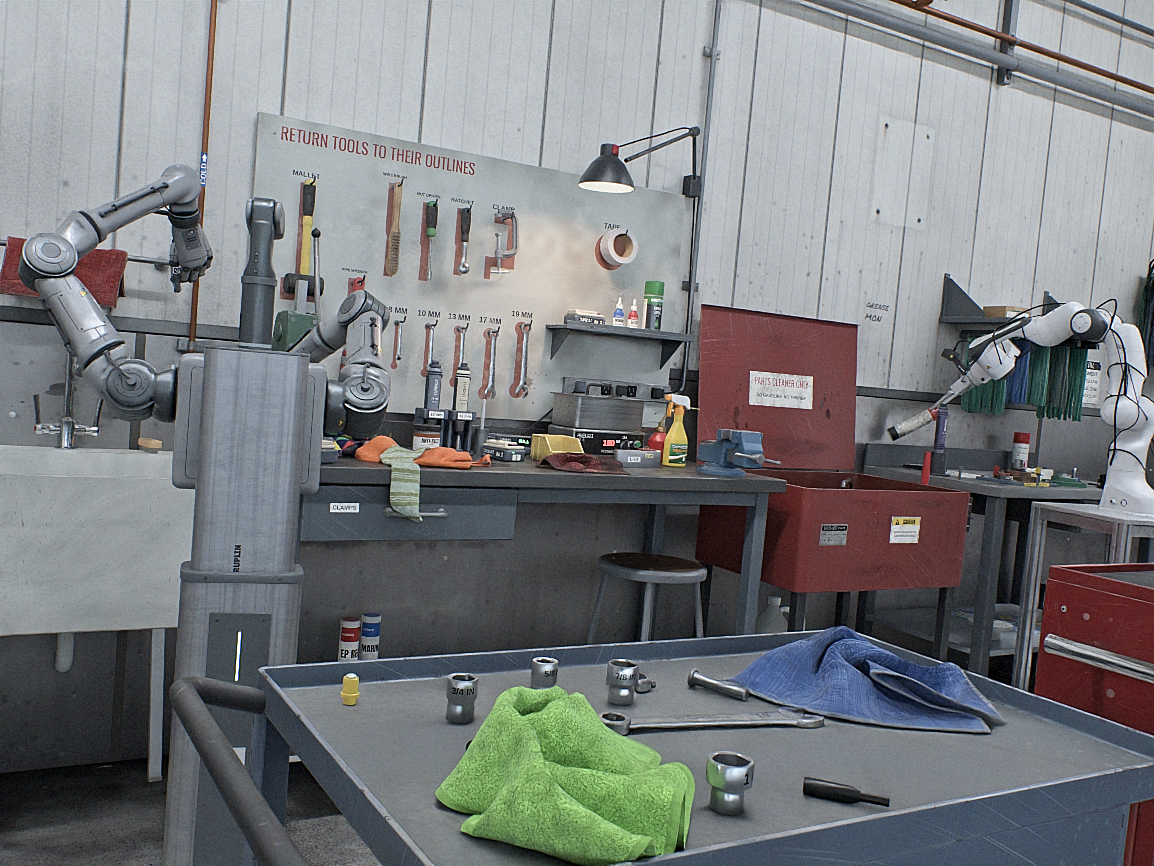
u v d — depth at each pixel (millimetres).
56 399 2722
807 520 3179
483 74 3225
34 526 2184
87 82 2689
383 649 3239
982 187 4376
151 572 2314
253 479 1813
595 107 3430
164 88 2781
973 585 4583
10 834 2422
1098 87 4549
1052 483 3875
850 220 4028
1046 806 841
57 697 2790
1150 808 1236
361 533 2532
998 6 4322
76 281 1947
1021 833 838
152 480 2285
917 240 4217
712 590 3862
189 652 1791
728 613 3910
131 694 2883
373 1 3035
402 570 3246
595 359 3481
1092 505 3691
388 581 3226
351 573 3165
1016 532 4694
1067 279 4706
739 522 3432
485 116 3241
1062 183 4627
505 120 3276
